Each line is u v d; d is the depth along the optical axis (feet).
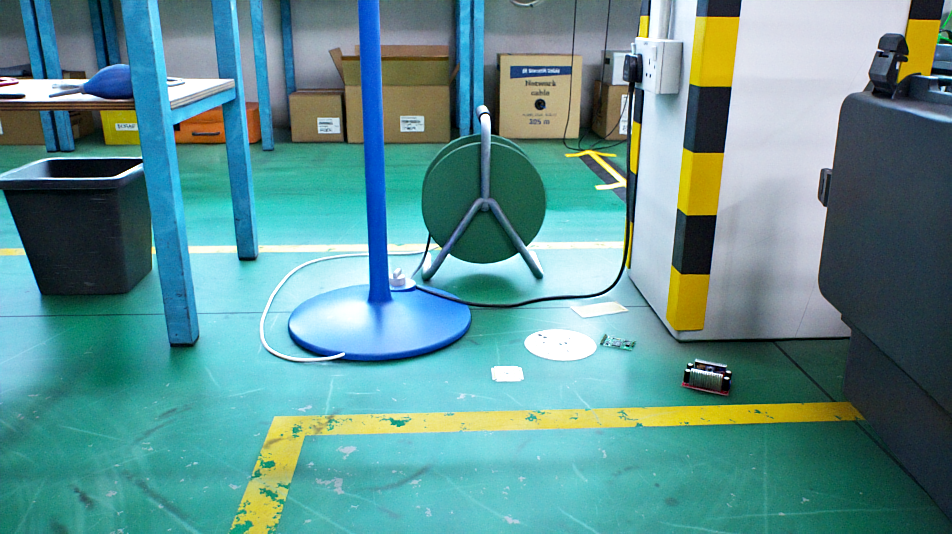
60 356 3.850
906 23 3.534
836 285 3.201
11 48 10.904
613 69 10.383
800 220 3.838
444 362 3.823
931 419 2.755
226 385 3.568
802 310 4.014
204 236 5.932
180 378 3.631
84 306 4.507
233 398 3.448
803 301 3.996
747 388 3.577
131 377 3.636
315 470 2.911
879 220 2.811
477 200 4.735
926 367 2.489
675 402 3.444
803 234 3.866
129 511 2.659
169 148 3.647
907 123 2.598
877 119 2.818
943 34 11.675
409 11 11.081
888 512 2.682
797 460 2.997
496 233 4.888
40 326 4.214
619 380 3.648
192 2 10.852
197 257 5.424
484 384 3.599
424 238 5.922
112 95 3.721
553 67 10.396
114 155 9.251
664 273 4.207
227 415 3.302
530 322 4.327
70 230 4.502
